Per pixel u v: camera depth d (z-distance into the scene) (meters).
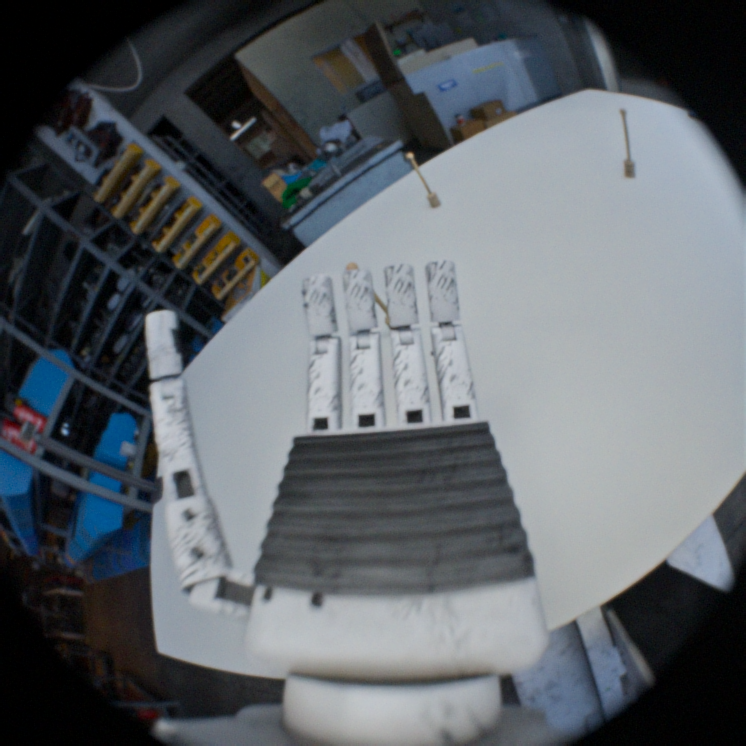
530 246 0.283
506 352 0.244
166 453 0.087
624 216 0.218
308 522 0.071
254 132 8.494
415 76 1.666
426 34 1.417
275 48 2.039
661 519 0.108
